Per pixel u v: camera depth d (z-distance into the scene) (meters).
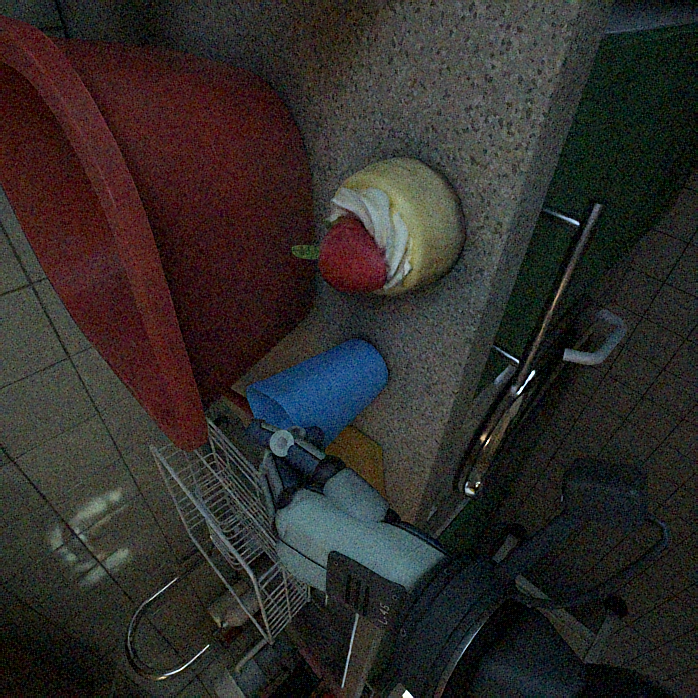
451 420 0.353
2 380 0.679
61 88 0.189
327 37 0.258
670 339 1.056
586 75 0.205
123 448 0.936
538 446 1.522
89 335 0.461
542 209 0.297
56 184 0.447
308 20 0.262
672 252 0.970
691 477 1.176
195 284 0.275
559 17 0.174
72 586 1.042
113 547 1.078
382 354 0.364
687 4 0.569
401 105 0.244
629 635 1.621
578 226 0.285
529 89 0.194
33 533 0.876
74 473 0.875
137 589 1.249
